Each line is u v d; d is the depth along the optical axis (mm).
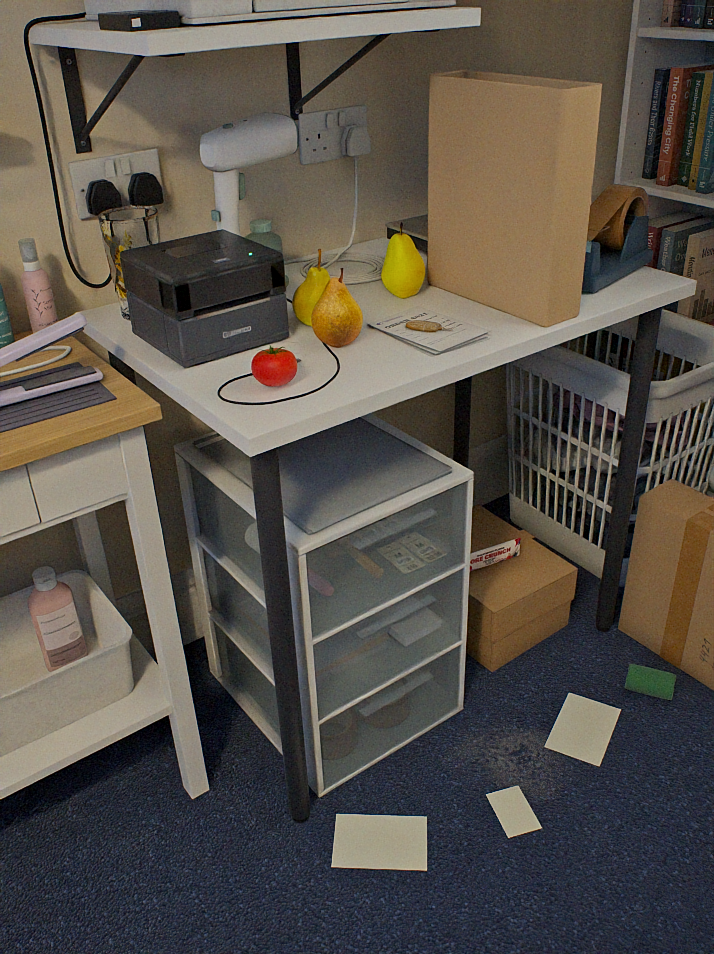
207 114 1391
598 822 1400
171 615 1275
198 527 1526
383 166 1637
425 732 1579
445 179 1307
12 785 1237
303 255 1612
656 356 2075
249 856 1370
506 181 1208
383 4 1098
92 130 1294
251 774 1510
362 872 1339
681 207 2156
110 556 1626
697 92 1821
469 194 1276
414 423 1974
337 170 1580
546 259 1197
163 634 1280
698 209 2123
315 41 1451
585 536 2039
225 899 1307
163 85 1330
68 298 1378
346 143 1544
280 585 1161
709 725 1566
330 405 1053
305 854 1370
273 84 1438
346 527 1235
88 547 1502
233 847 1385
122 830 1418
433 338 1212
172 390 1131
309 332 1262
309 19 1024
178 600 1745
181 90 1350
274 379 1075
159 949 1241
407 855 1361
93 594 1439
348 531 1238
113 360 1383
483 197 1254
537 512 2041
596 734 1559
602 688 1657
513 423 1994
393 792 1467
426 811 1432
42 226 1308
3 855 1383
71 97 1253
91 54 1249
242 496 1316
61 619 1381
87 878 1344
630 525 2003
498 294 1299
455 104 1238
